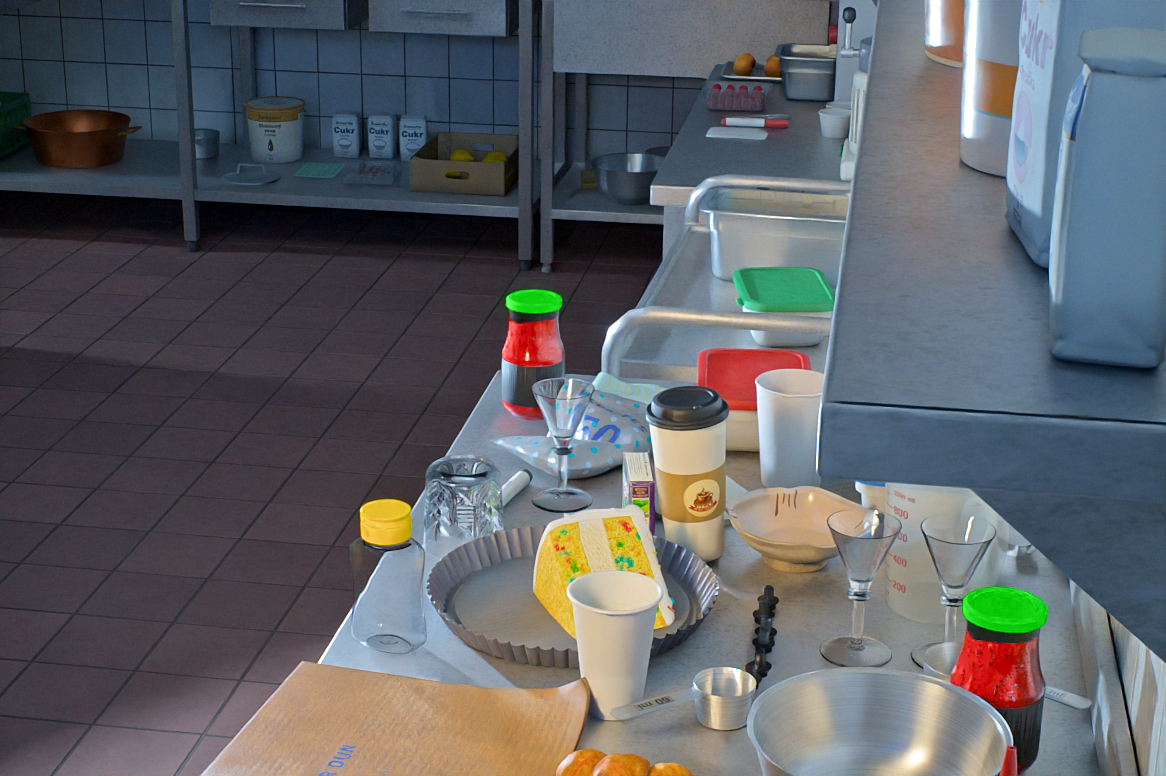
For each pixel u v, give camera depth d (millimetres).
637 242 6404
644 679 1702
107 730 3424
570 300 5809
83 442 4693
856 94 3602
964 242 982
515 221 6630
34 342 5382
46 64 6820
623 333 2696
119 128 6426
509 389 2364
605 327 5568
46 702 3514
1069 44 898
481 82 6598
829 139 3982
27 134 6707
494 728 1677
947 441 759
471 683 1760
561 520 1872
